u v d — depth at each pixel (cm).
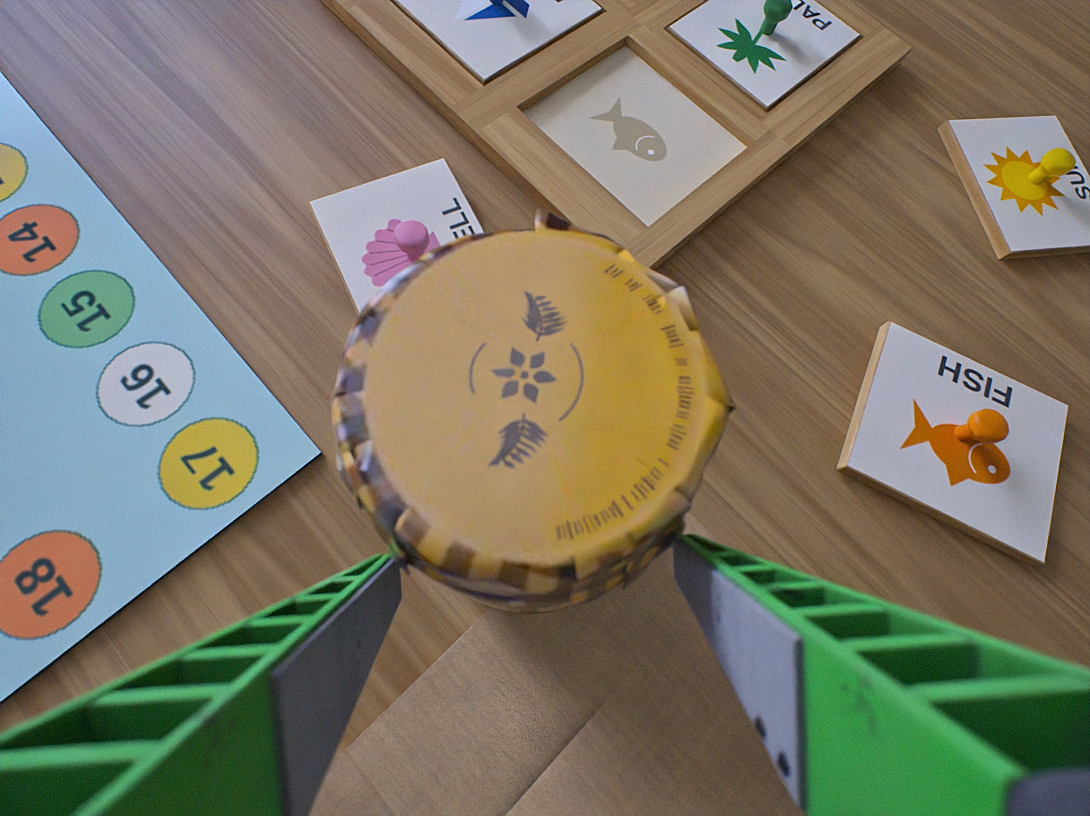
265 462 20.8
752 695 7.4
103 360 21.5
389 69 28.1
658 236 25.0
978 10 34.2
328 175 25.7
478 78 27.1
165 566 19.3
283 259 24.0
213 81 26.8
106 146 25.1
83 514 19.6
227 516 20.0
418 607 19.9
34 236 22.9
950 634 5.7
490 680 19.0
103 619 18.6
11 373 21.0
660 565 20.9
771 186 28.0
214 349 22.1
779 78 28.9
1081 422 25.1
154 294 22.6
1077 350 26.4
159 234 23.9
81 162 24.7
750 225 27.0
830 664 5.5
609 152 27.0
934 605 21.7
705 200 25.9
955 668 5.5
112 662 18.5
